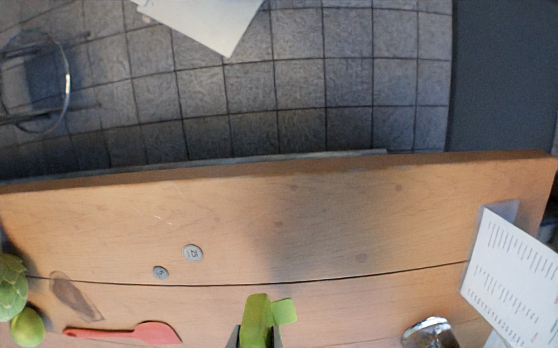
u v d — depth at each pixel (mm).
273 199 292
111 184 285
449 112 1175
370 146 1238
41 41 747
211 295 344
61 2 923
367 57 1087
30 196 284
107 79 1083
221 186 285
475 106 1159
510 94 1132
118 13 974
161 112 1155
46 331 395
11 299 273
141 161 1239
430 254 328
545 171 287
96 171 989
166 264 324
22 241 312
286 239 312
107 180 298
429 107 1169
